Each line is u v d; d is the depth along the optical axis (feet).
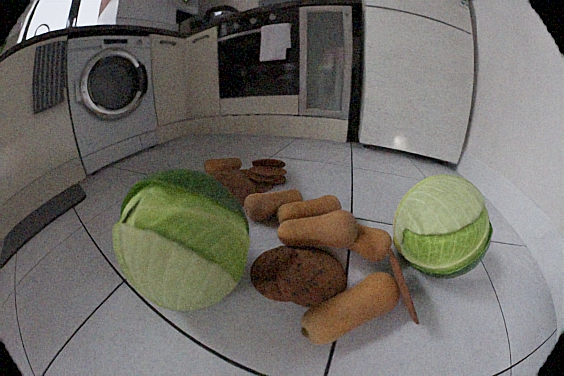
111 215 1.209
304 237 0.862
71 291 0.495
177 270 0.412
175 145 3.462
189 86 3.882
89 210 1.251
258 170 1.616
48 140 1.183
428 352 0.379
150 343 0.451
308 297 0.676
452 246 0.484
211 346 0.504
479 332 0.326
